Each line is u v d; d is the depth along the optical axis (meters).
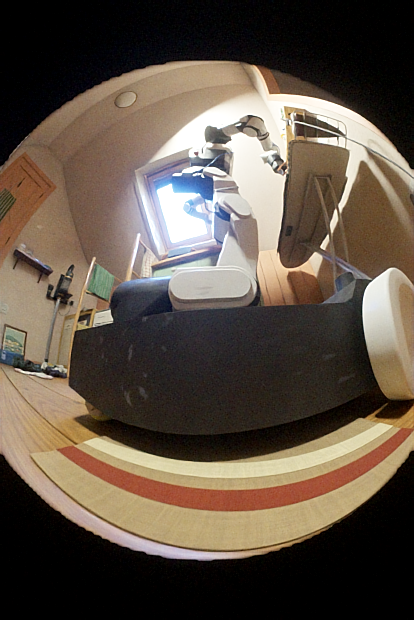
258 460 0.107
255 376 0.142
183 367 0.147
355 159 0.319
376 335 0.118
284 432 0.156
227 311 0.167
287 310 0.168
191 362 0.148
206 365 0.146
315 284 1.186
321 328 0.159
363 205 0.445
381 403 0.124
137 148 1.049
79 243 1.636
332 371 0.140
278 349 0.151
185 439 0.168
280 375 0.141
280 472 0.080
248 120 0.439
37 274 1.073
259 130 0.445
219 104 0.723
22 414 0.110
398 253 0.325
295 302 1.189
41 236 1.074
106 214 1.439
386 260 0.413
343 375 0.137
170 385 0.142
